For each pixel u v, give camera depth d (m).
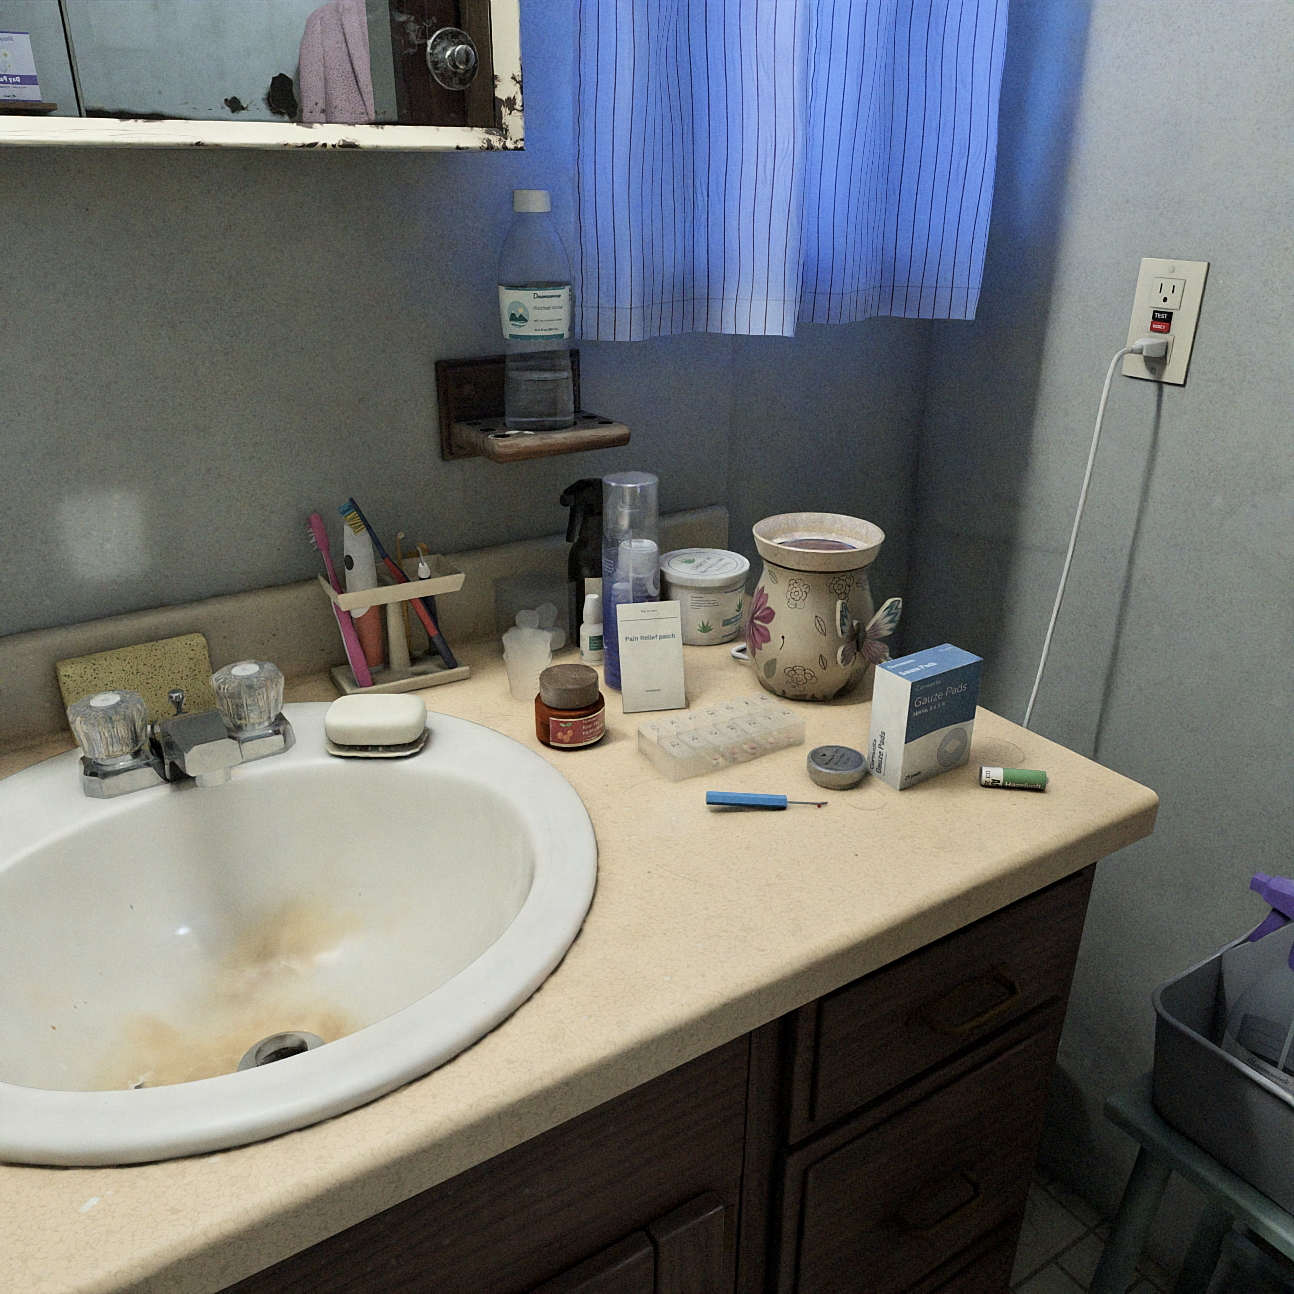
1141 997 1.287
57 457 0.861
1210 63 0.993
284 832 0.866
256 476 0.950
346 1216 0.528
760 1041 0.714
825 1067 0.730
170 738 0.772
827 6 0.995
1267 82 0.957
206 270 0.872
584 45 0.892
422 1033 0.585
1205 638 1.120
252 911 0.858
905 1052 0.780
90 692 0.886
